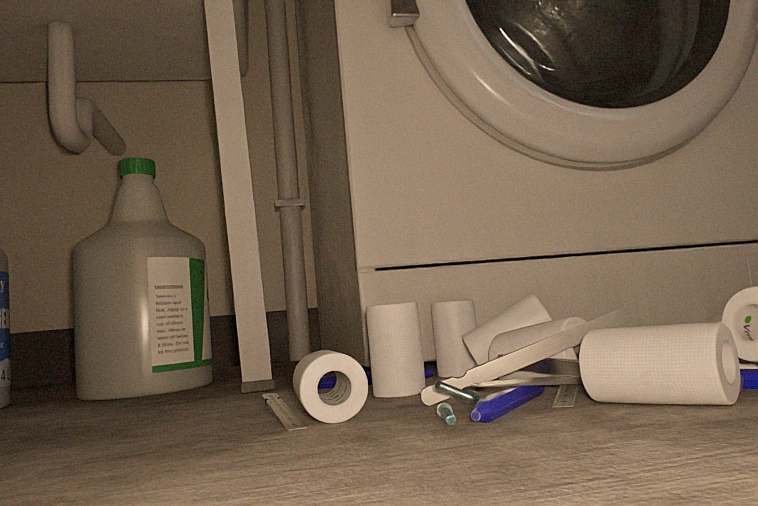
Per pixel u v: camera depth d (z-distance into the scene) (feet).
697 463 0.729
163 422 1.522
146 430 1.411
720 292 2.342
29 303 3.700
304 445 1.061
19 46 3.000
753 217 2.407
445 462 0.847
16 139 3.809
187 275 2.434
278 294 3.989
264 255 4.005
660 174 2.353
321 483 0.794
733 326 1.216
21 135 3.818
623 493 0.642
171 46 3.141
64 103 2.772
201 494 0.794
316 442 1.078
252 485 0.816
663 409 1.093
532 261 2.213
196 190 3.977
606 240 2.272
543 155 2.299
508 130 2.173
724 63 2.293
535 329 1.538
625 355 1.121
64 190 3.823
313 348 3.973
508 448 0.897
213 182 4.004
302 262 3.899
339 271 2.594
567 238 2.243
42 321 3.701
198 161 4.004
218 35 2.199
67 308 3.737
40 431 1.562
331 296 2.980
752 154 2.445
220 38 2.199
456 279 2.148
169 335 2.335
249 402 1.787
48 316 3.711
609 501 0.621
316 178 3.344
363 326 2.068
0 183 3.758
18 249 3.728
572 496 0.648
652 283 2.292
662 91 2.291
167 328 2.334
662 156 2.373
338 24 2.188
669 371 1.064
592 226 2.269
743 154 2.437
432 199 2.164
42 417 1.888
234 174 2.144
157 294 2.331
